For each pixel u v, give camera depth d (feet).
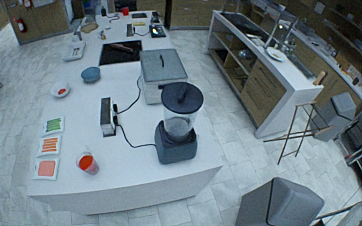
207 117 7.396
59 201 2.507
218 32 9.547
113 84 3.857
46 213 4.040
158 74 3.471
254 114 6.962
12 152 5.042
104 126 2.762
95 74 3.975
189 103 1.884
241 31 6.904
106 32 5.629
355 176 5.841
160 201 4.333
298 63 5.893
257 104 6.671
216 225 4.629
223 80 9.213
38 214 3.935
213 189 5.404
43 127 2.829
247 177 5.765
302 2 9.093
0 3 11.823
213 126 7.116
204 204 5.052
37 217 3.861
